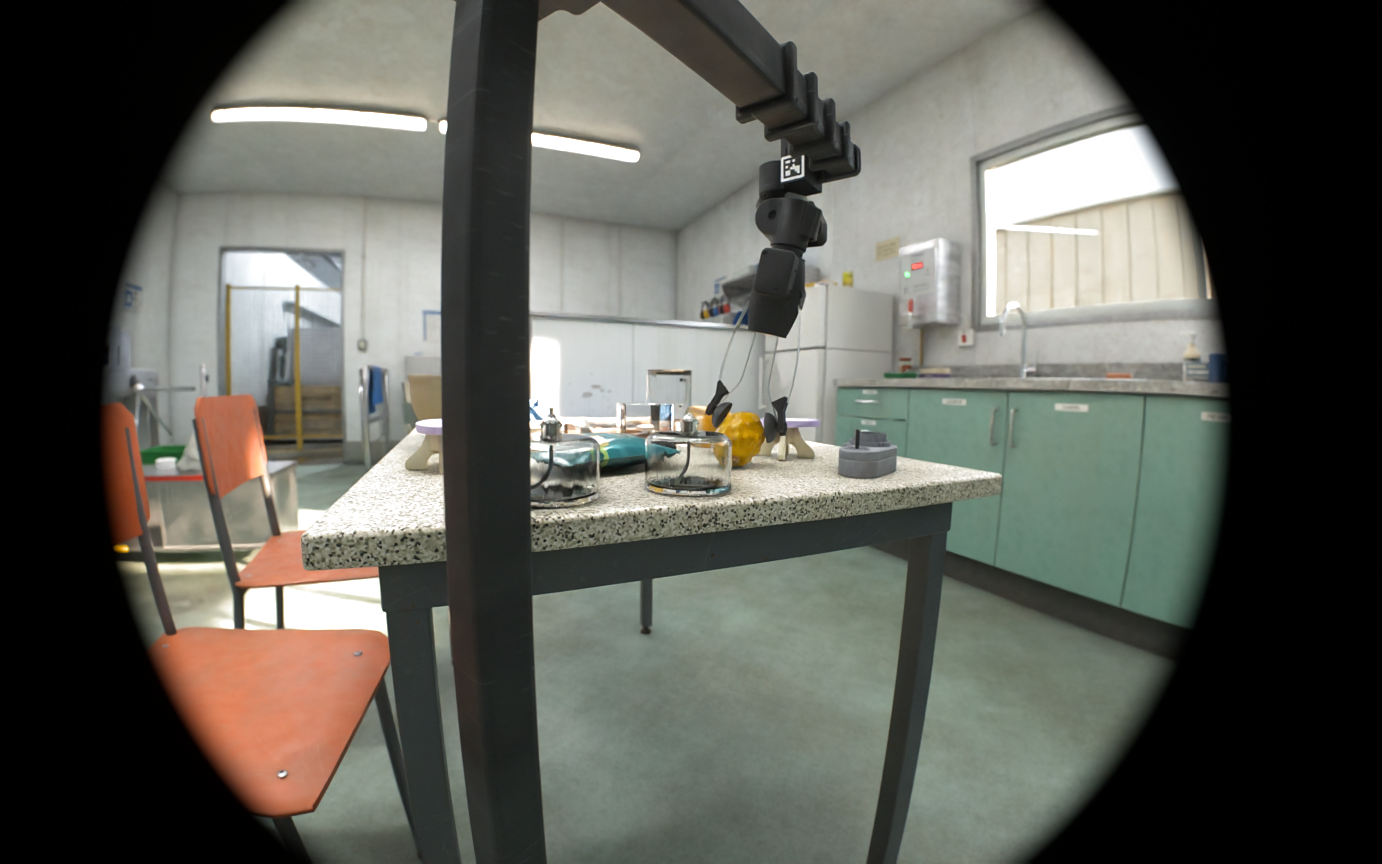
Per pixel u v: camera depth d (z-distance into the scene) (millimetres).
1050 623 1660
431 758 399
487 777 265
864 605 1894
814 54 2660
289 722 506
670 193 4924
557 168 4333
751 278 4021
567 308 5738
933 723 1169
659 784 996
